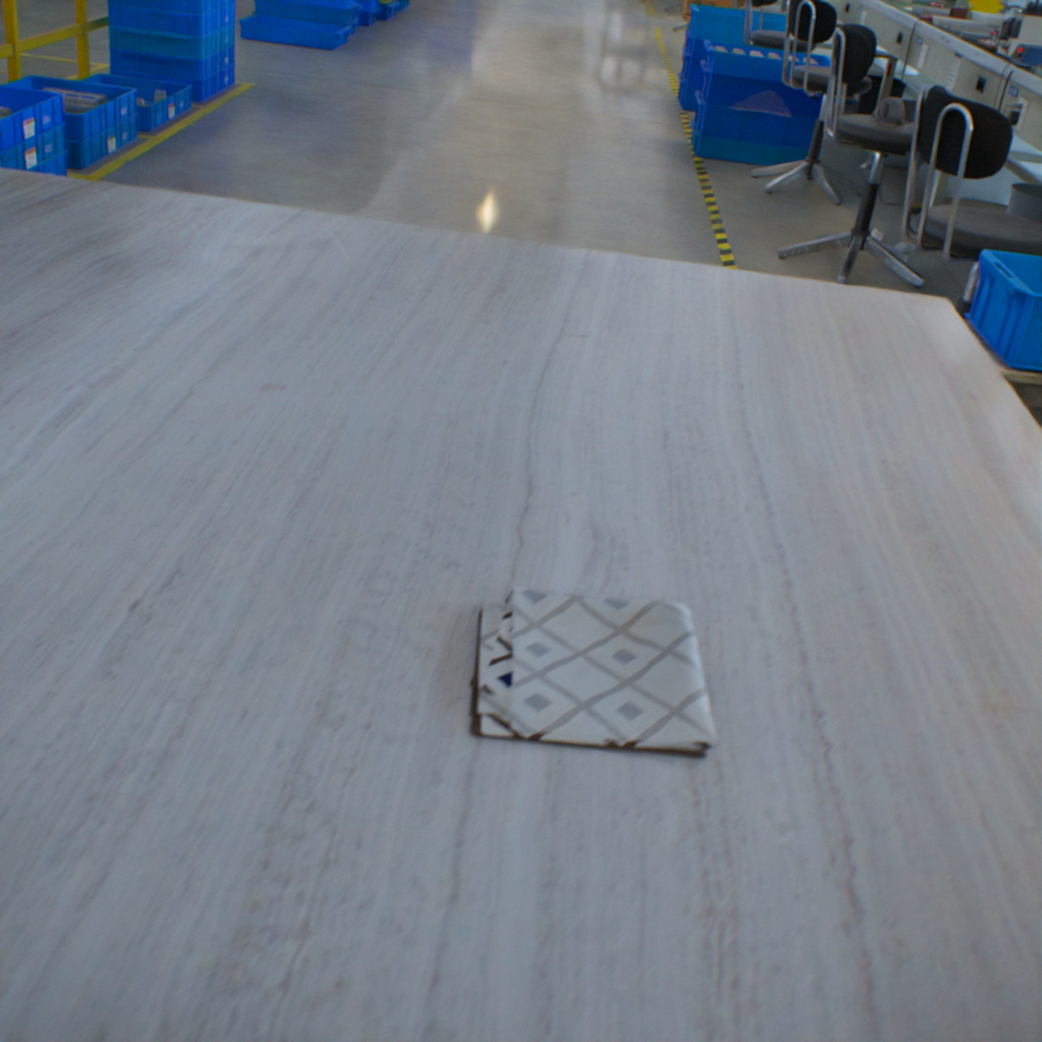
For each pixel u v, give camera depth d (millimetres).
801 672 651
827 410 989
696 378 1019
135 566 667
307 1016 427
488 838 514
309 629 634
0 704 554
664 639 633
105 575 656
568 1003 444
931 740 611
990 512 854
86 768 523
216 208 1298
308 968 445
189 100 5523
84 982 428
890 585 746
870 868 525
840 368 1082
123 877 472
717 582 725
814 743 598
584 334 1082
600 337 1080
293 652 614
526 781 549
